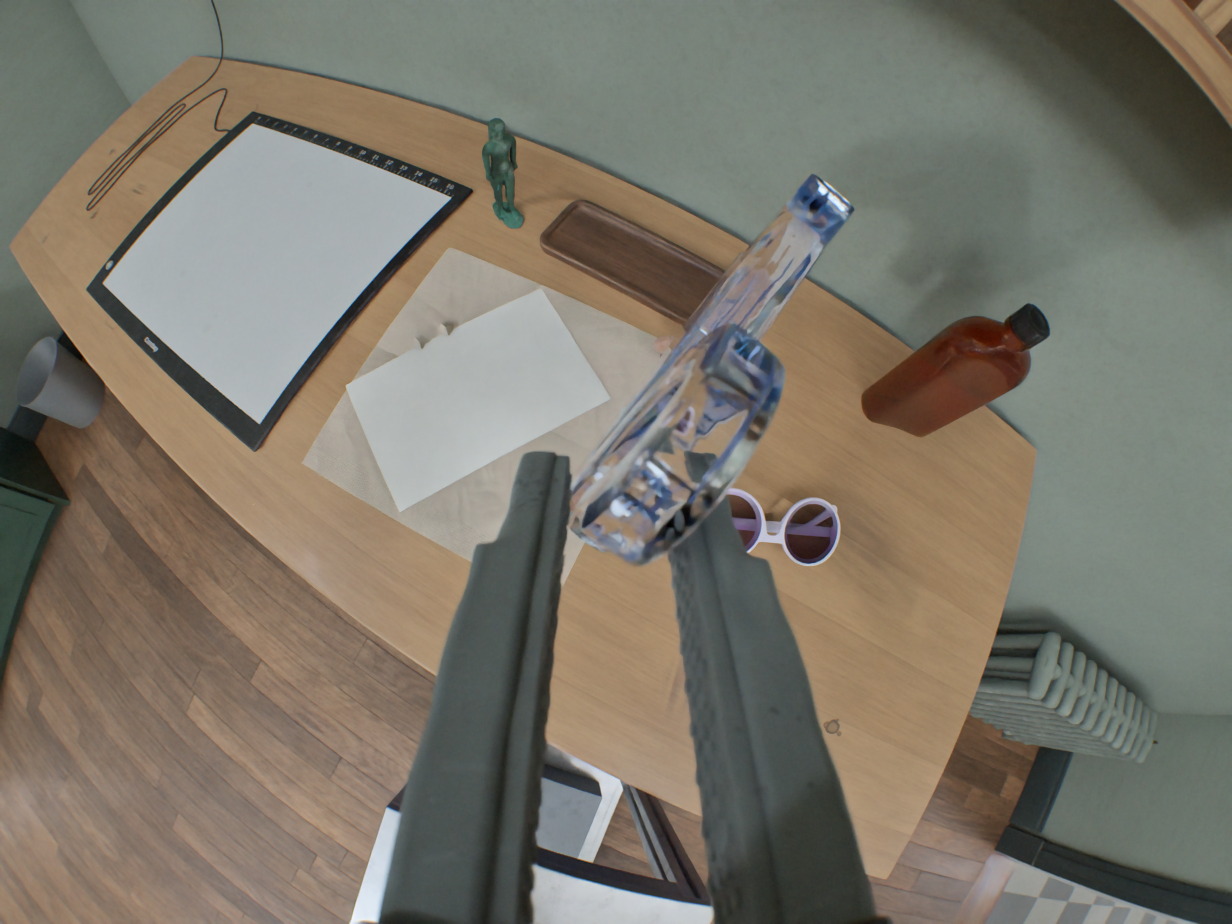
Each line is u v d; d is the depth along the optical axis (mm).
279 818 1004
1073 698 757
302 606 1180
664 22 350
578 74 446
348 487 413
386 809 428
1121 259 287
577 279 496
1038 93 231
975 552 474
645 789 379
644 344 484
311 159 499
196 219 459
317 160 499
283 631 1153
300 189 484
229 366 419
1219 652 533
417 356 451
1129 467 452
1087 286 334
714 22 331
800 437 480
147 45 585
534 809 52
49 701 907
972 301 444
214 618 1126
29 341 961
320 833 1014
